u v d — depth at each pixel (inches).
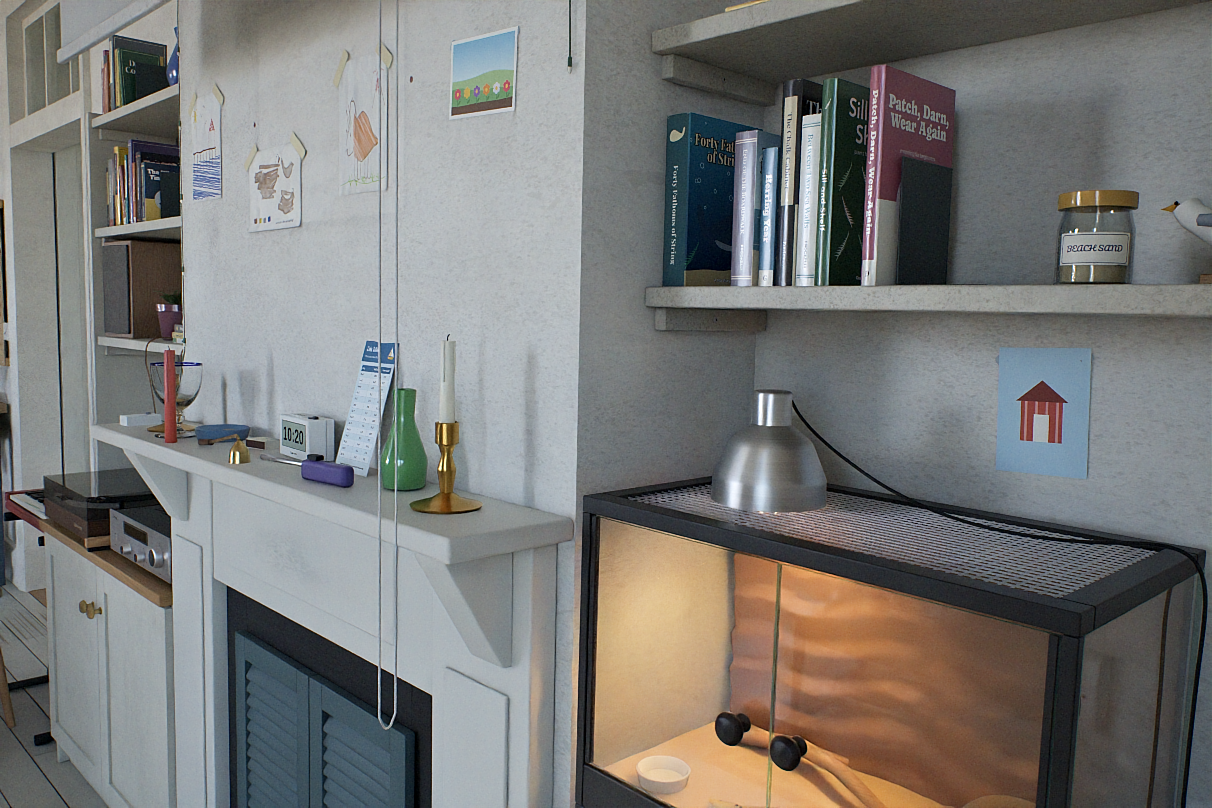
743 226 45.29
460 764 52.08
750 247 45.08
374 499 50.73
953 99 43.84
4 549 192.66
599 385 47.73
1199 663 36.94
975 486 46.86
